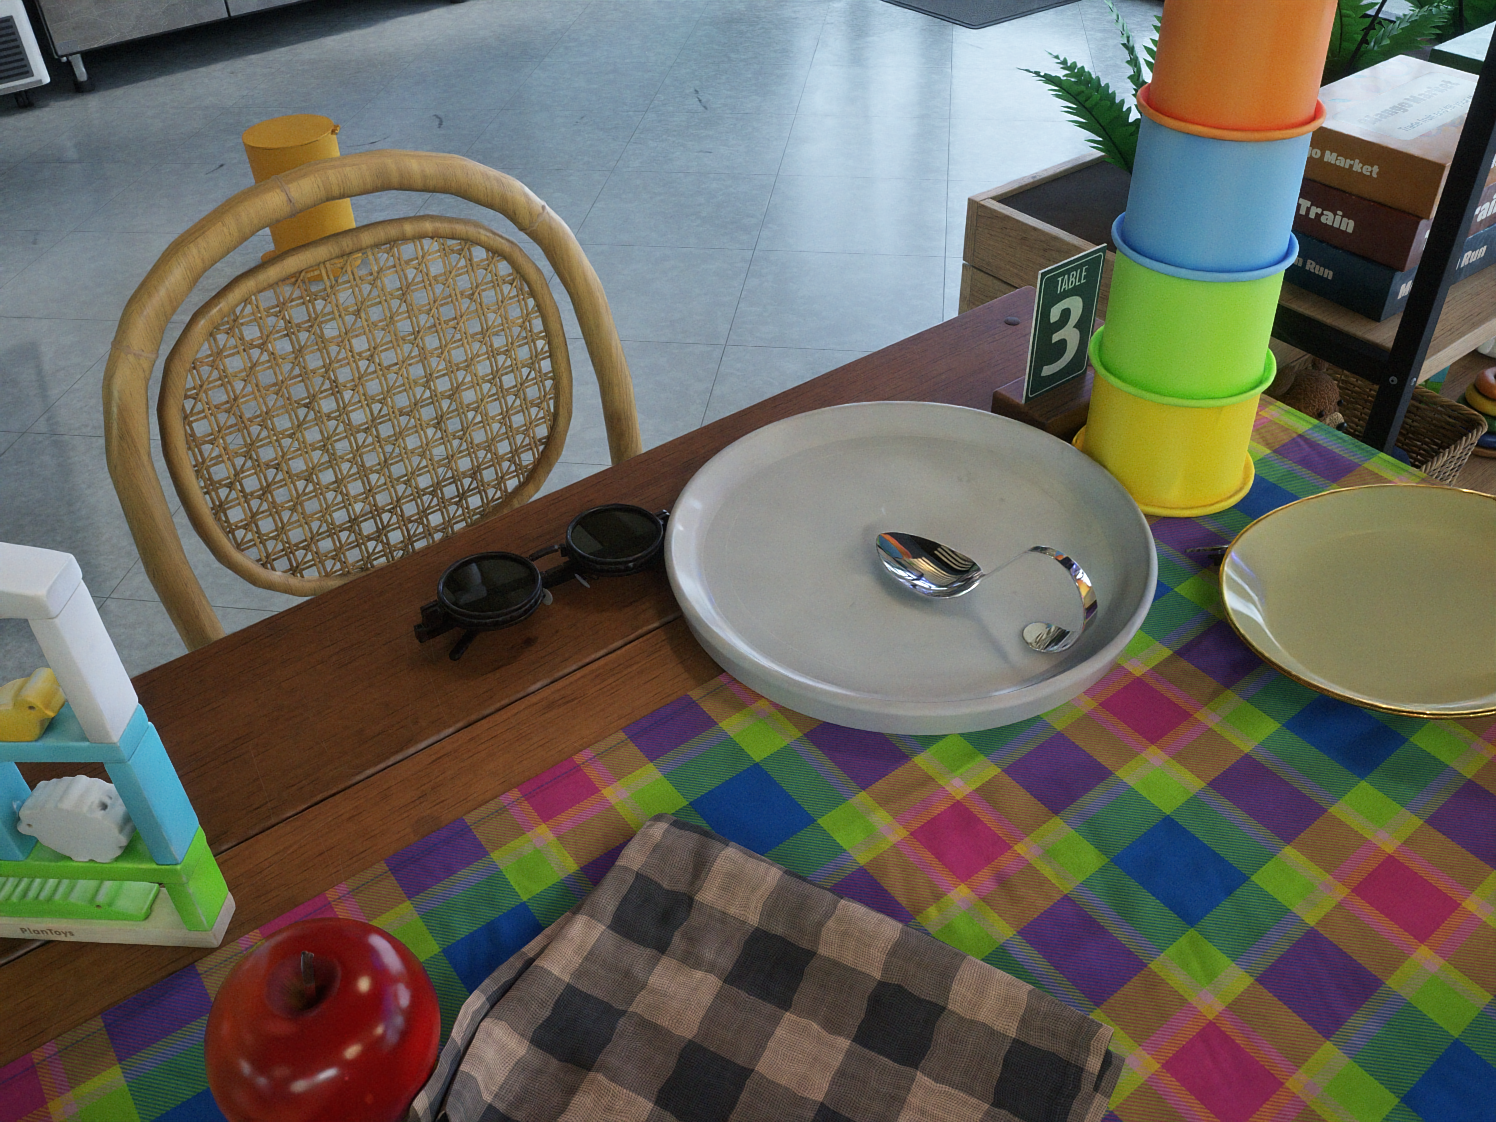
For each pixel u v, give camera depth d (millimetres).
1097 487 668
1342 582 607
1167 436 644
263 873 507
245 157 3126
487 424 945
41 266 2678
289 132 2439
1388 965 457
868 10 3930
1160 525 665
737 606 612
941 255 2570
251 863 511
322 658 606
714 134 3132
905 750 548
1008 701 541
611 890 475
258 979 385
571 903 491
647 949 464
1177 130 563
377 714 576
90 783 443
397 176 814
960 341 823
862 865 501
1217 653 588
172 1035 450
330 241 812
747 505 675
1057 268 676
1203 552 646
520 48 3735
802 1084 421
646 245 2647
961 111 3211
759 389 2186
